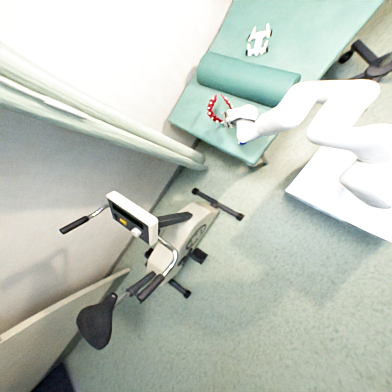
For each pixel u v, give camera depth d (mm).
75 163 1027
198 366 1797
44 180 960
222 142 1149
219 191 1785
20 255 1140
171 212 1941
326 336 1498
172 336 1888
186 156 1174
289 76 961
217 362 1744
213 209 1568
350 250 1454
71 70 789
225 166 1775
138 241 2054
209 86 1166
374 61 1344
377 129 490
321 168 945
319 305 1508
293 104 573
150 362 1950
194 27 1103
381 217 870
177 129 1509
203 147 1852
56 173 983
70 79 801
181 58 1146
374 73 1337
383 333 1415
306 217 1549
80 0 740
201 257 1415
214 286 1771
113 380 2065
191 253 1393
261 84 1000
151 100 1156
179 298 1878
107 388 2079
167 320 1911
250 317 1663
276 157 1636
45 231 1152
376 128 492
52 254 1310
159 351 1925
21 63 443
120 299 1190
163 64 1077
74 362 2227
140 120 1181
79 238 1412
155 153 879
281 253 1599
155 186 1765
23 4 676
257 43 1090
